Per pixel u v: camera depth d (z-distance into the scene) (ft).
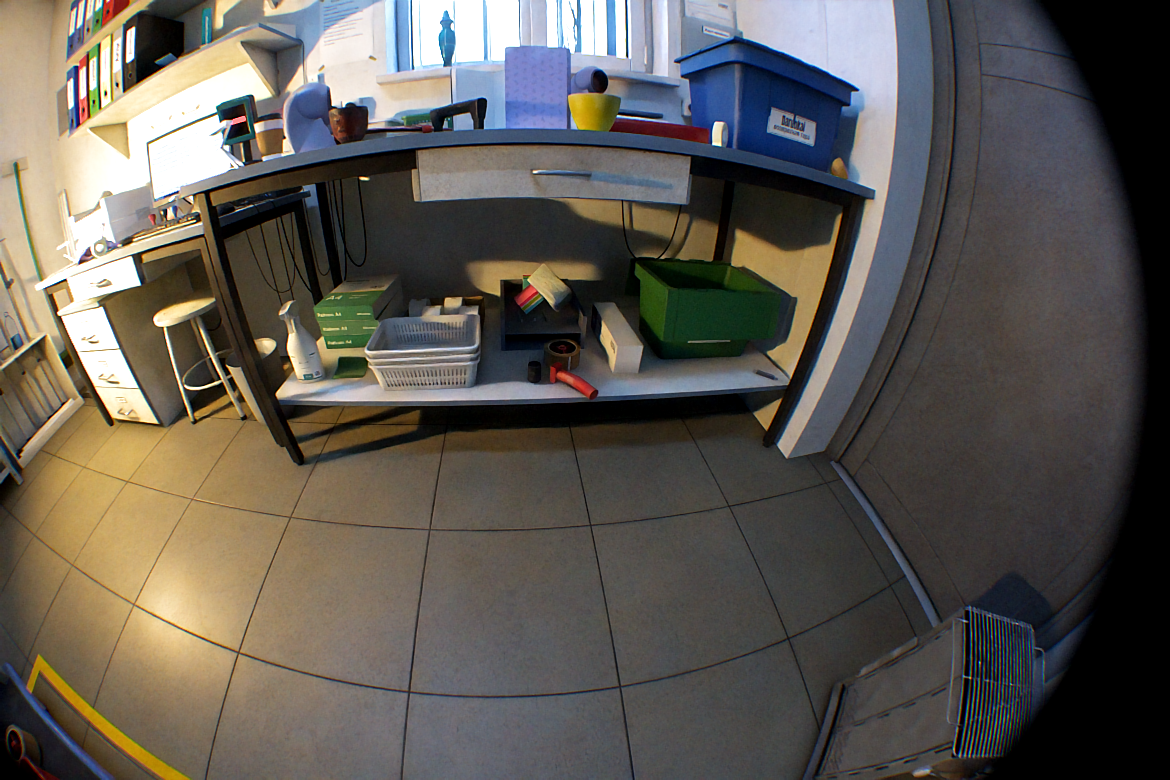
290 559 2.363
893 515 2.031
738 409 3.882
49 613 1.019
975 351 1.318
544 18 3.245
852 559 1.982
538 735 1.383
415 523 2.775
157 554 2.085
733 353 3.413
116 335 2.794
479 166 1.905
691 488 2.972
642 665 1.719
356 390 3.079
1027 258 0.722
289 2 2.578
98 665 0.965
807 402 2.863
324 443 3.562
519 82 1.895
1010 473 0.860
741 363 3.331
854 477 2.648
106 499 2.409
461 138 1.784
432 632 1.985
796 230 2.864
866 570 1.844
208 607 1.831
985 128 0.771
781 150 1.974
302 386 3.130
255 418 3.869
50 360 3.313
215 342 5.021
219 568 2.154
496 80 2.472
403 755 1.234
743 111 1.840
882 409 2.365
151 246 2.156
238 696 1.317
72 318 2.580
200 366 4.374
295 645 1.762
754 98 1.771
